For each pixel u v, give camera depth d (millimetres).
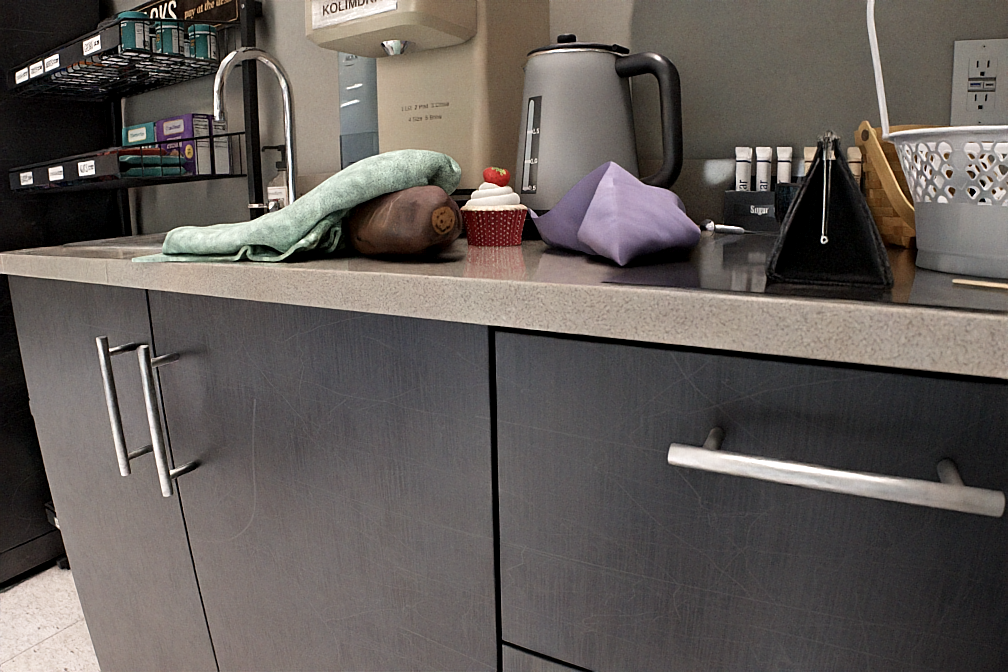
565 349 398
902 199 519
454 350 441
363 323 480
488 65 727
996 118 686
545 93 666
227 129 1287
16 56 1318
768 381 338
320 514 555
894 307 285
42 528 1472
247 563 640
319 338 508
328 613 584
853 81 767
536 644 460
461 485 463
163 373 646
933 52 711
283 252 551
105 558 854
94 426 771
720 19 835
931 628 314
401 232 477
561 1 944
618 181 452
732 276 383
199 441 635
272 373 548
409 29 638
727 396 352
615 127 665
